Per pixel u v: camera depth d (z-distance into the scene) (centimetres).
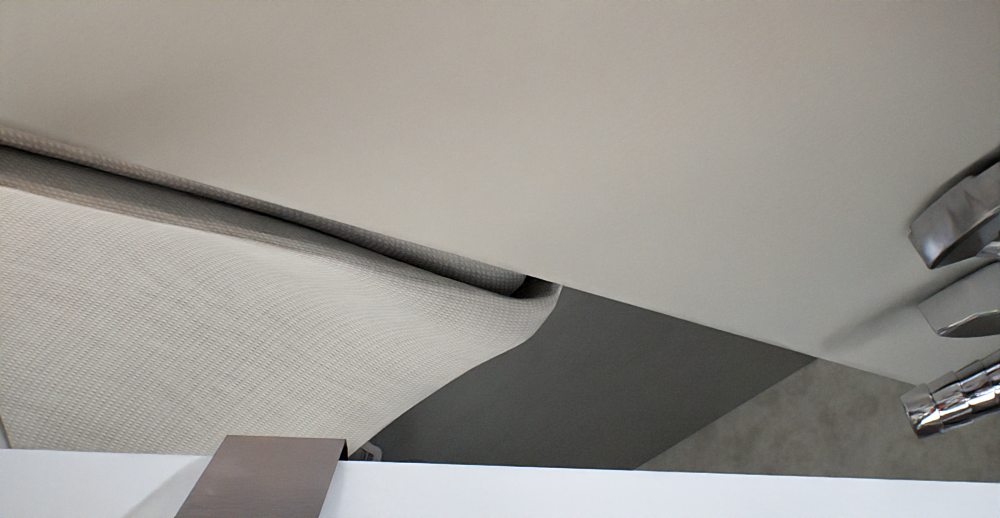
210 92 34.6
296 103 35.7
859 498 13.3
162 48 33.3
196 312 55.6
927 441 79.4
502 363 71.6
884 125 43.2
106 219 51.3
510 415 75.0
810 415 81.3
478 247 41.5
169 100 34.4
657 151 41.0
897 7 39.8
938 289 50.5
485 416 74.4
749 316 48.1
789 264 46.7
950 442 79.0
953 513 13.2
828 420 81.0
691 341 75.2
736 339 76.4
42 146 47.5
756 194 43.7
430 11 34.9
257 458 12.8
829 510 13.2
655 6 37.0
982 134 45.0
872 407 80.4
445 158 38.6
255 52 34.2
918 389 47.8
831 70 40.8
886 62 41.3
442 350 58.3
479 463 77.3
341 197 38.5
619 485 13.3
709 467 82.7
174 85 34.2
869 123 42.9
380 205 39.1
